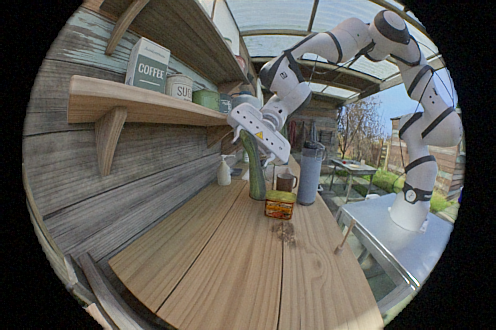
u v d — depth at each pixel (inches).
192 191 20.06
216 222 13.72
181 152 17.28
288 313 3.51
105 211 6.12
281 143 13.11
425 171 4.48
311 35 8.41
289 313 3.50
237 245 10.22
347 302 2.83
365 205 12.98
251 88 65.45
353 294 3.17
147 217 10.78
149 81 6.68
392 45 3.97
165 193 14.05
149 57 5.98
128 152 9.05
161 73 7.45
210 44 11.97
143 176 10.88
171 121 12.64
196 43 11.33
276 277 6.53
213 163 27.65
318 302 3.72
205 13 6.84
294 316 3.21
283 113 13.55
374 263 19.42
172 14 5.89
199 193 21.27
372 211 11.13
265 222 13.77
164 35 8.45
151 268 5.98
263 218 14.59
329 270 6.00
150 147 11.79
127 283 3.74
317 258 7.56
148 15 4.92
